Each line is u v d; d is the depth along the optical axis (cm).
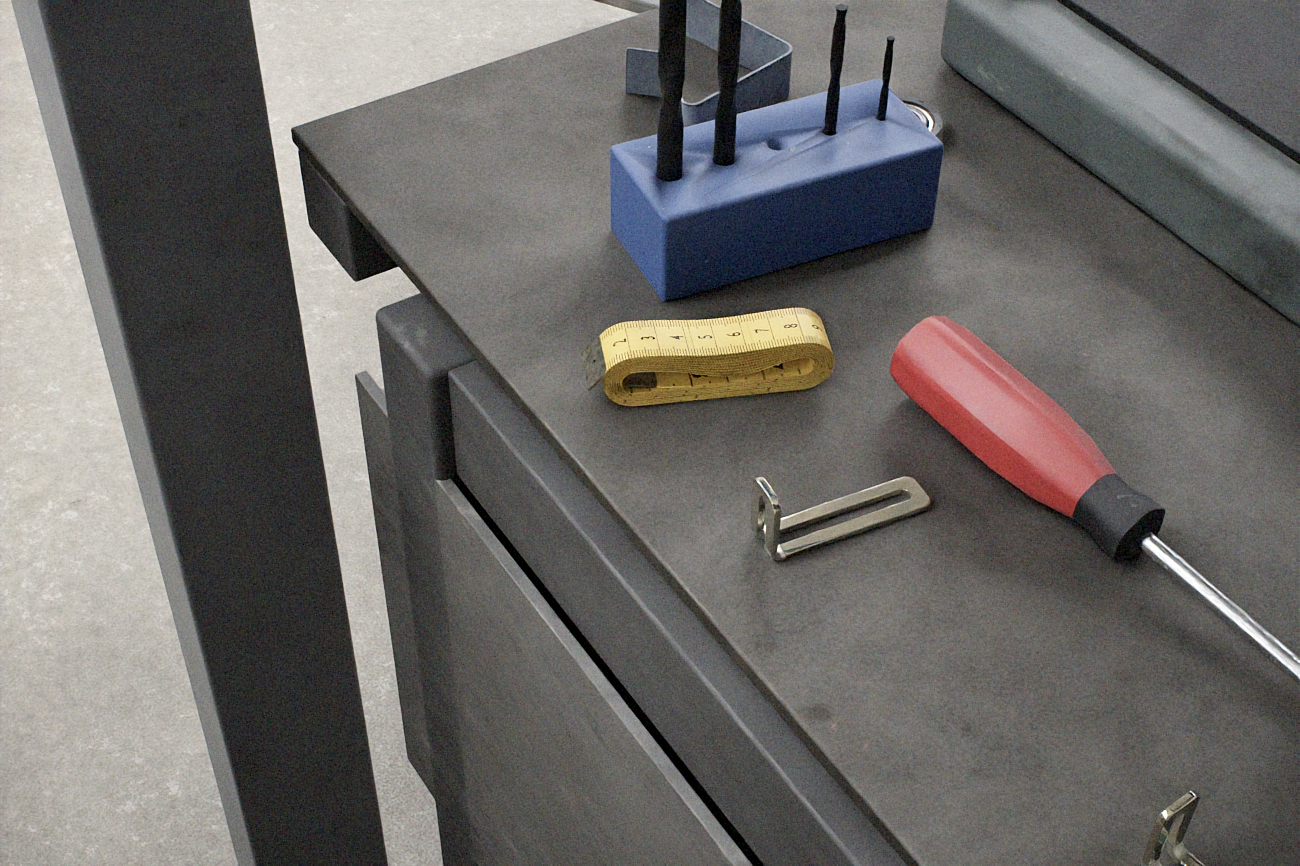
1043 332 68.4
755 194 67.7
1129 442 64.3
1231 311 69.3
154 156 75.4
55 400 184.7
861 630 58.2
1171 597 59.2
